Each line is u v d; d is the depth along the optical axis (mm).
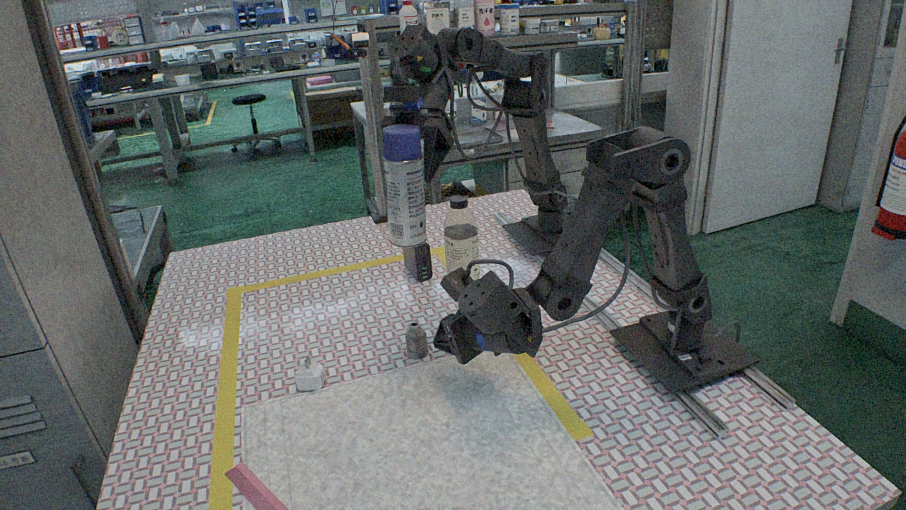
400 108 928
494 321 781
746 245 3053
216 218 3816
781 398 842
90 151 1193
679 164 757
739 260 2902
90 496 920
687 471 755
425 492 746
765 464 752
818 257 2882
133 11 4466
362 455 812
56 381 859
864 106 3060
